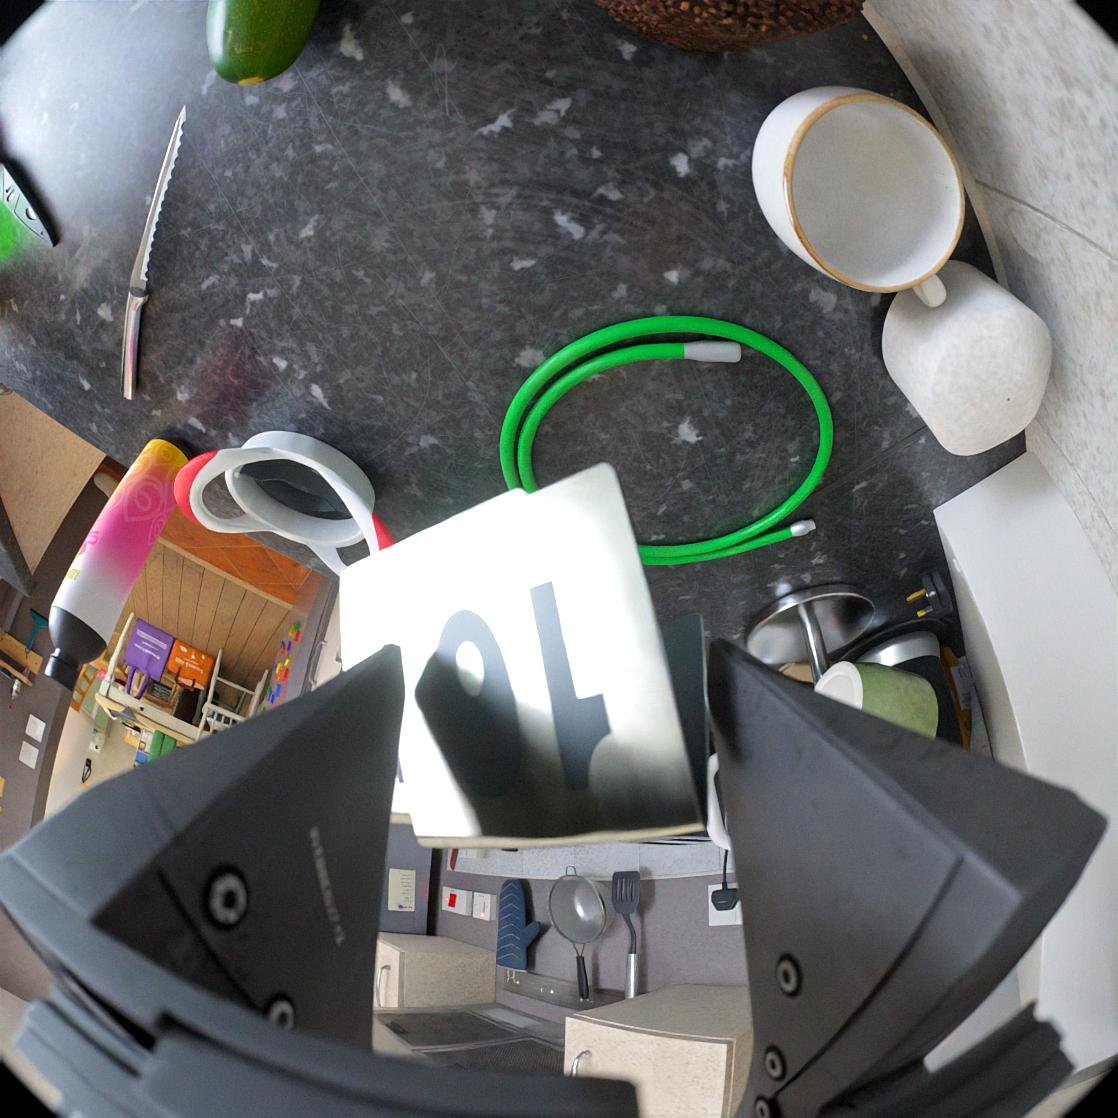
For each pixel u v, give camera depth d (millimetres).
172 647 2777
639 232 195
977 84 59
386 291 220
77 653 186
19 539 488
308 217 179
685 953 704
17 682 878
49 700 1015
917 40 64
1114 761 128
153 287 188
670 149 159
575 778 75
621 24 107
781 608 439
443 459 318
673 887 816
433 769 88
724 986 597
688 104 138
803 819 52
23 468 437
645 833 68
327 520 365
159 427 278
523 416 290
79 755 2540
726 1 59
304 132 140
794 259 196
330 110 133
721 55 114
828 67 105
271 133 135
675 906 787
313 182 163
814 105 98
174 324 213
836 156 140
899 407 261
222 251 183
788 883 52
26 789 763
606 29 110
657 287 219
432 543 102
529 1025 747
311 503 335
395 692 86
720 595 443
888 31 73
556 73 130
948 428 189
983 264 164
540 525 90
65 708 1142
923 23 51
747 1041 351
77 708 2205
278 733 51
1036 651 218
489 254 207
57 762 1933
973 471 295
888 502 333
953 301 155
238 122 124
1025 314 127
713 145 154
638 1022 461
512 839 77
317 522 361
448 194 179
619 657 77
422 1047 541
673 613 469
